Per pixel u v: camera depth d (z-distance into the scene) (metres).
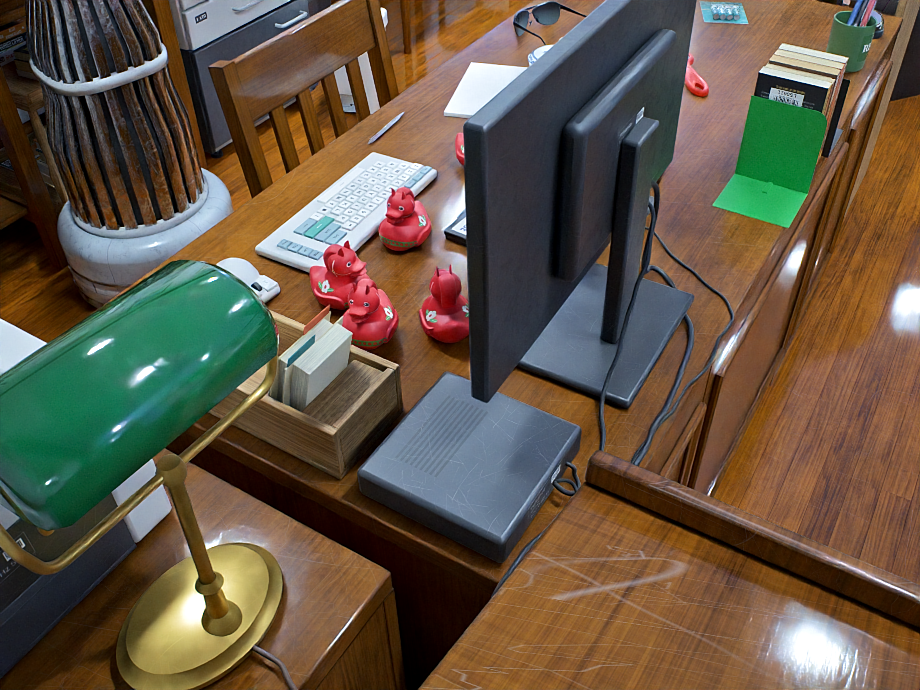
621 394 1.031
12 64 2.485
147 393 0.591
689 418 1.126
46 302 2.413
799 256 1.655
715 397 1.214
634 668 0.514
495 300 0.823
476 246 0.768
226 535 0.910
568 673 0.506
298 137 3.075
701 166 1.438
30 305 2.404
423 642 1.096
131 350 0.600
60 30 1.890
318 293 1.163
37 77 2.029
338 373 0.991
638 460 0.962
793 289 1.781
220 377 0.635
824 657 0.536
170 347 0.612
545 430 0.951
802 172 1.354
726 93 1.632
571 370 1.063
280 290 1.213
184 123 2.183
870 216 2.653
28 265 2.543
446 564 0.898
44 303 2.410
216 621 0.788
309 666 0.800
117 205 2.179
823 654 0.538
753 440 1.992
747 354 1.454
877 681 0.524
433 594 1.000
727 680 0.513
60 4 1.889
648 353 1.081
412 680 1.192
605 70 0.874
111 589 0.863
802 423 2.027
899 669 0.534
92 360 0.587
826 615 0.568
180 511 0.695
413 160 1.468
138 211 2.201
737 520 0.606
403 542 0.919
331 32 1.577
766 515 1.836
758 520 0.608
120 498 0.846
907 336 2.245
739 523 0.605
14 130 2.237
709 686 0.508
